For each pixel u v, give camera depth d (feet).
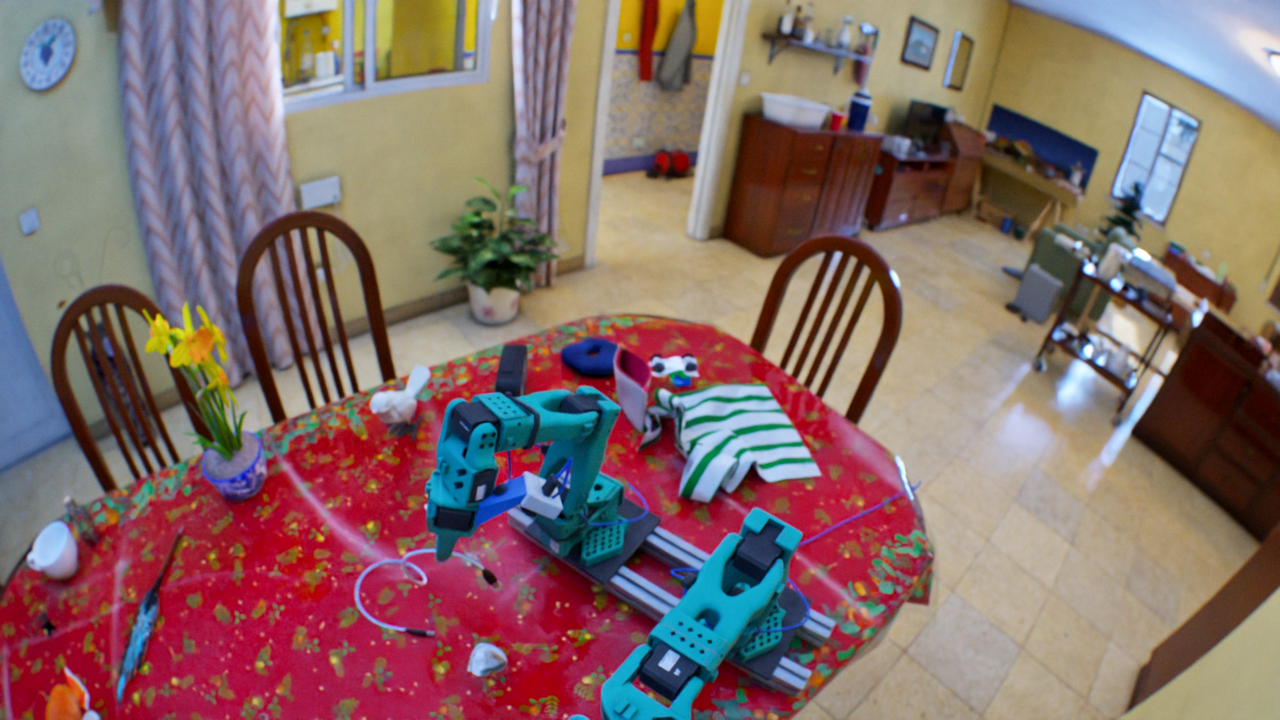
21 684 0.985
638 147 14.949
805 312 3.977
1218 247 12.507
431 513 1.489
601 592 2.330
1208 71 9.002
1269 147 9.441
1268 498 6.082
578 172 8.779
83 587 1.560
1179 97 11.617
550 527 2.071
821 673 2.127
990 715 4.265
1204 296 12.615
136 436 2.537
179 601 1.757
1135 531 6.439
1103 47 13.061
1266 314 11.546
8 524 3.316
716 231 11.922
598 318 4.021
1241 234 11.572
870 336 9.592
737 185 11.236
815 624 2.204
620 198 13.368
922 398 8.307
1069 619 5.187
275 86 4.654
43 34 1.958
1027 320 11.652
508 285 7.666
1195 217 12.900
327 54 7.512
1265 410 5.934
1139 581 5.665
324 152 5.775
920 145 14.564
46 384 4.200
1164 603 5.352
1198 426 7.192
